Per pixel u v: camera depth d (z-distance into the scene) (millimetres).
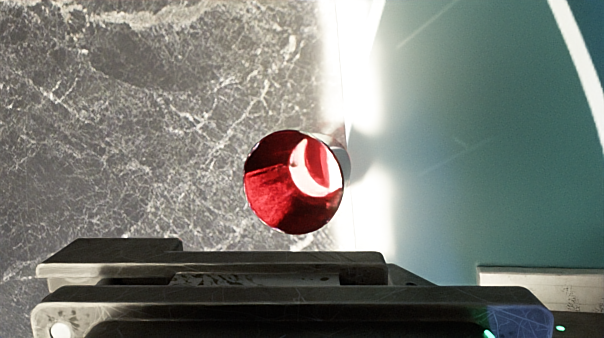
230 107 381
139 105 412
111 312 79
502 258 326
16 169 479
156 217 425
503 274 315
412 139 335
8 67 460
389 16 327
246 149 382
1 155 483
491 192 322
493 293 79
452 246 337
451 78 319
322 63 348
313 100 355
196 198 407
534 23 296
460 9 310
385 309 77
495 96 311
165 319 79
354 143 350
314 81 352
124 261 96
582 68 291
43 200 472
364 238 360
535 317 76
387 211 350
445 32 316
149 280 99
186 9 381
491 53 308
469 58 313
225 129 386
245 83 373
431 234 341
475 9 307
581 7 286
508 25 302
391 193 347
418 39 322
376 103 340
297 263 94
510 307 76
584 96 293
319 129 357
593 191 300
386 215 351
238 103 378
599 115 292
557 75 297
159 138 410
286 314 78
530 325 76
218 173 395
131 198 432
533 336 77
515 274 312
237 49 370
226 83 379
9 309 518
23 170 475
